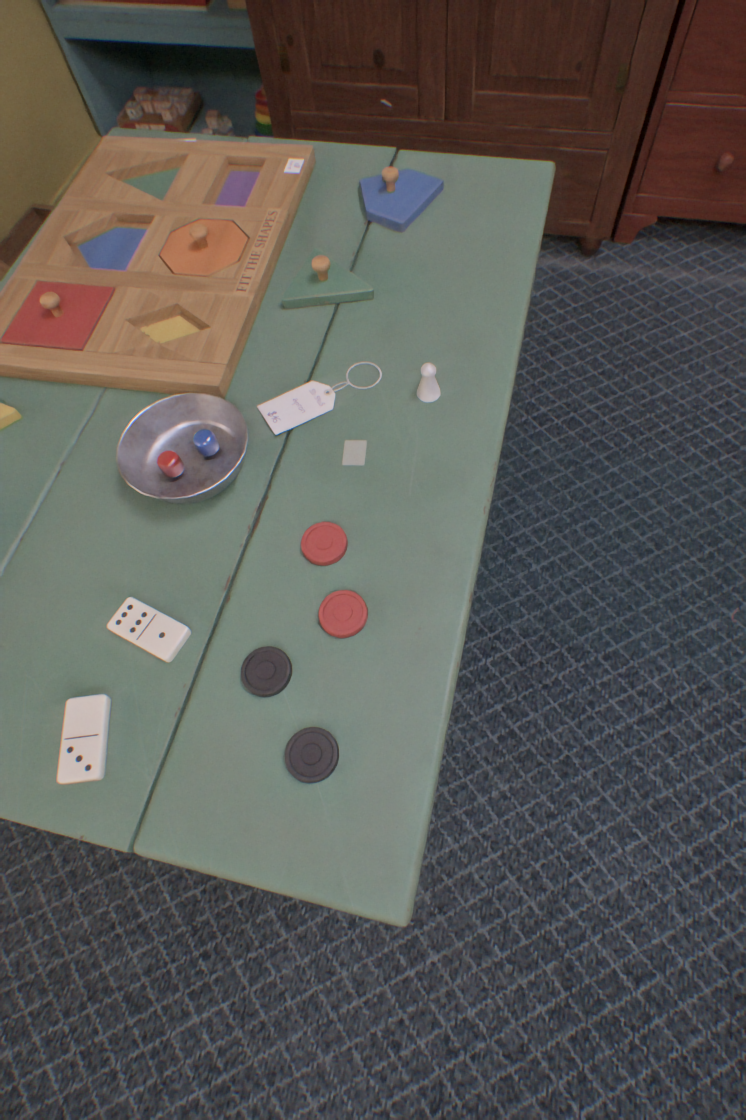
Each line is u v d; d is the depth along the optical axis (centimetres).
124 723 35.4
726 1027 86.5
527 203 54.2
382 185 55.1
